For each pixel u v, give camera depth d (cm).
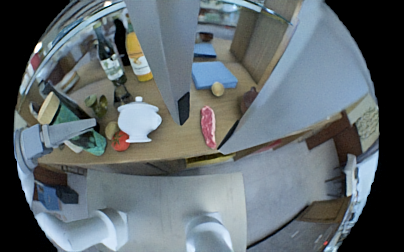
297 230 52.0
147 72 36.3
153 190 32.0
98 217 18.0
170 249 22.7
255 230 83.2
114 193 29.3
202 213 30.0
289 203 95.8
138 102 23.1
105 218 19.2
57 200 50.3
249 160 120.8
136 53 27.4
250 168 116.6
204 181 34.7
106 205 26.5
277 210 93.0
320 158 126.8
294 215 86.4
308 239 27.7
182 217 28.9
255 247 62.1
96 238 10.7
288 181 109.7
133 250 19.9
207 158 98.7
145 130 24.0
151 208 29.2
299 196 98.9
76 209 65.0
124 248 19.4
